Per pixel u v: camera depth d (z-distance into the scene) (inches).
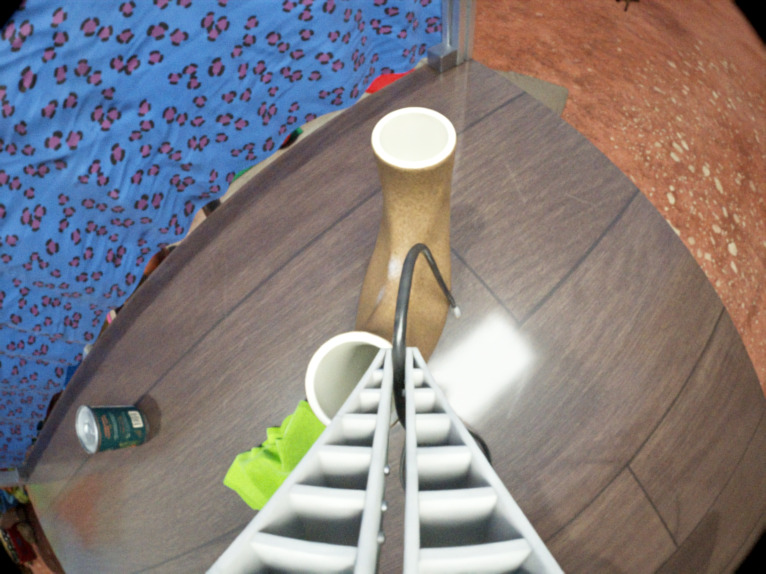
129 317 15.95
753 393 8.65
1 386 9.93
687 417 9.81
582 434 10.96
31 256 8.81
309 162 16.50
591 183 13.83
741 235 39.25
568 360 11.95
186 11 7.25
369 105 17.09
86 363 15.79
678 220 43.79
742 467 7.49
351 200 15.42
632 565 8.01
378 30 14.27
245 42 10.61
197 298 15.38
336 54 13.43
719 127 46.72
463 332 13.00
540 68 57.76
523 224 13.82
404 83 17.28
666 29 60.57
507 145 15.06
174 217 15.25
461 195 14.64
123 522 12.35
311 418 12.33
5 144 4.96
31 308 10.34
